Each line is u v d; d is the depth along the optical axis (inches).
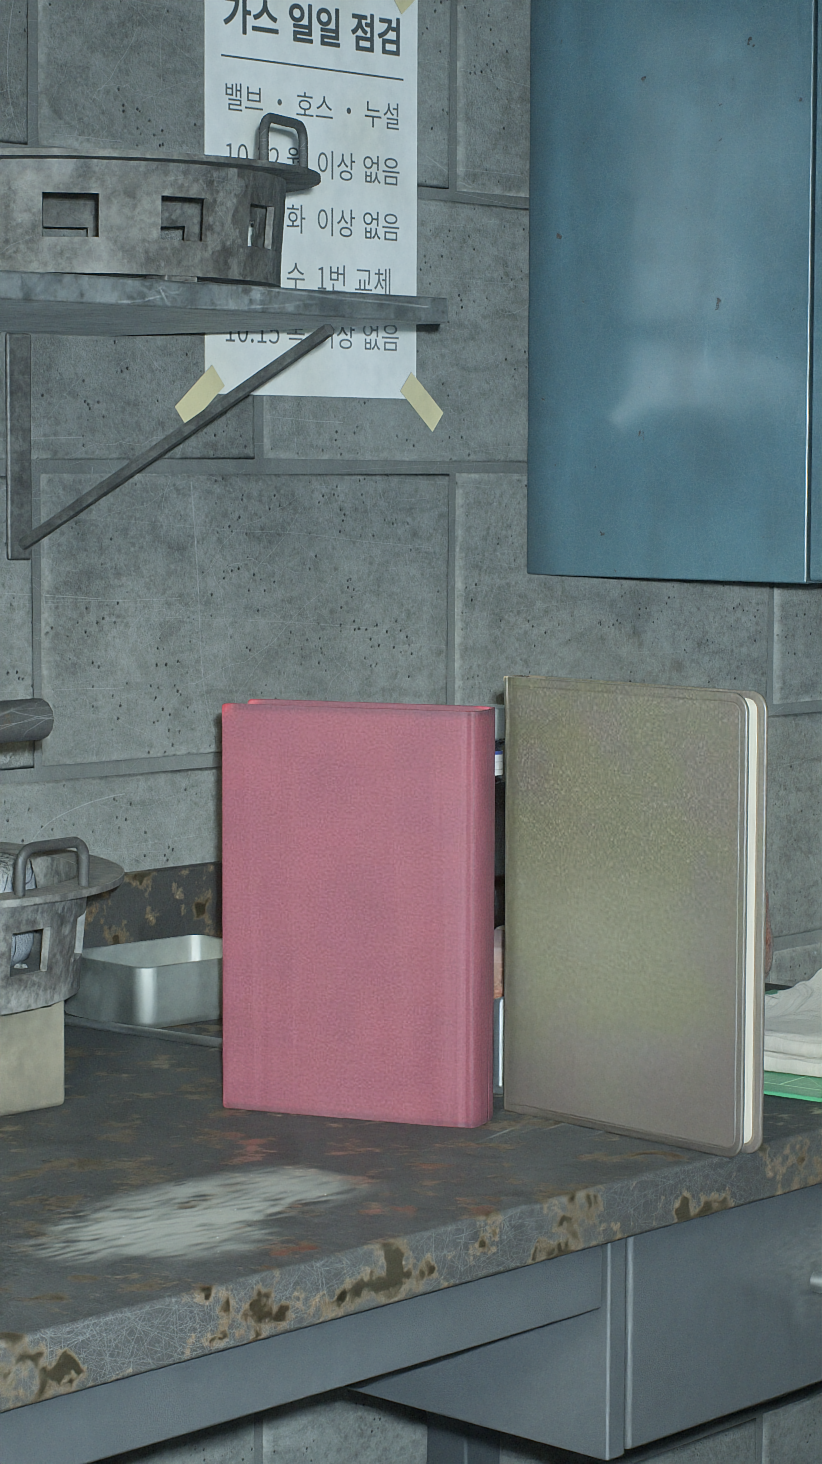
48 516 80.44
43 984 65.66
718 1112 63.36
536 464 93.68
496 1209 58.83
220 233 68.64
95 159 66.90
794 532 87.46
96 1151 63.67
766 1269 66.20
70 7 79.97
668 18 89.41
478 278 92.02
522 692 66.74
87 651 81.65
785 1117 67.28
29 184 66.83
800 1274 67.12
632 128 90.51
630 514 91.37
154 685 83.44
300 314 69.50
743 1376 65.82
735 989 62.86
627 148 90.67
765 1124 66.55
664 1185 62.22
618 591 97.54
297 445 86.94
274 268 70.96
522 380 93.72
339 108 87.18
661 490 90.54
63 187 66.86
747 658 102.63
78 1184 60.74
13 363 79.07
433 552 91.18
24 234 66.99
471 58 91.19
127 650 82.67
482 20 91.44
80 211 76.56
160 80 82.36
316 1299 55.09
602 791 65.21
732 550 88.94
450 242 91.04
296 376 86.56
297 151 86.08
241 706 67.17
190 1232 56.96
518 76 92.74
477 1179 61.30
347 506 88.45
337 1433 90.36
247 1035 67.68
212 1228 57.27
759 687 103.21
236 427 85.16
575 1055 66.17
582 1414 63.05
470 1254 58.04
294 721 66.71
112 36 81.05
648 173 90.21
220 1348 53.43
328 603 88.11
